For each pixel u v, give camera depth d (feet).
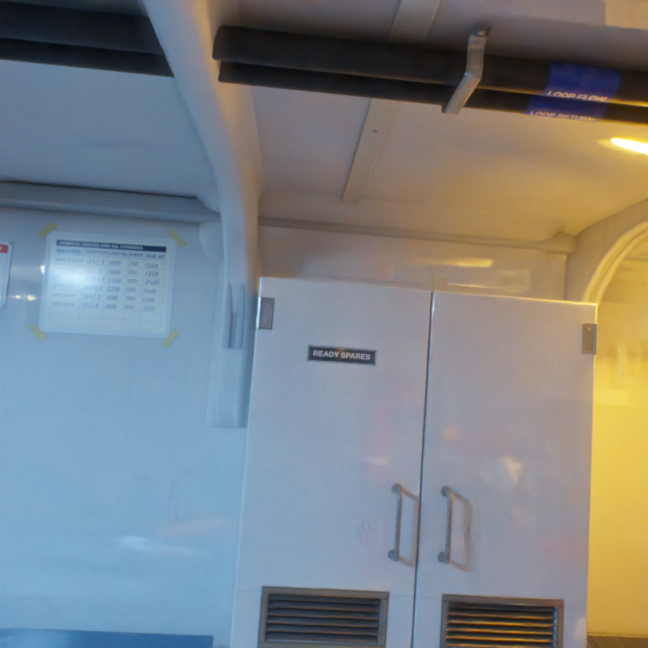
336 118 2.666
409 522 3.291
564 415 3.410
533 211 3.895
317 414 3.298
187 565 4.084
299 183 3.652
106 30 1.879
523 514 3.345
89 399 4.121
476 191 3.564
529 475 3.366
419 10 1.809
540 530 3.345
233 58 1.950
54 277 4.165
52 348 4.129
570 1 1.740
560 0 1.738
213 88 2.144
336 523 3.259
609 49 1.972
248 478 3.240
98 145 3.229
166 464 4.127
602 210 3.765
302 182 3.628
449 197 3.721
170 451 4.136
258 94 2.482
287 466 3.262
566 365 3.435
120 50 2.030
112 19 1.875
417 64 1.954
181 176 3.678
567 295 4.386
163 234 4.254
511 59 1.978
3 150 3.421
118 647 3.564
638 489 4.382
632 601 4.310
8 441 4.055
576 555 3.350
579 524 3.366
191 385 4.184
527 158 2.982
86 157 3.443
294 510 3.246
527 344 3.427
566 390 3.423
